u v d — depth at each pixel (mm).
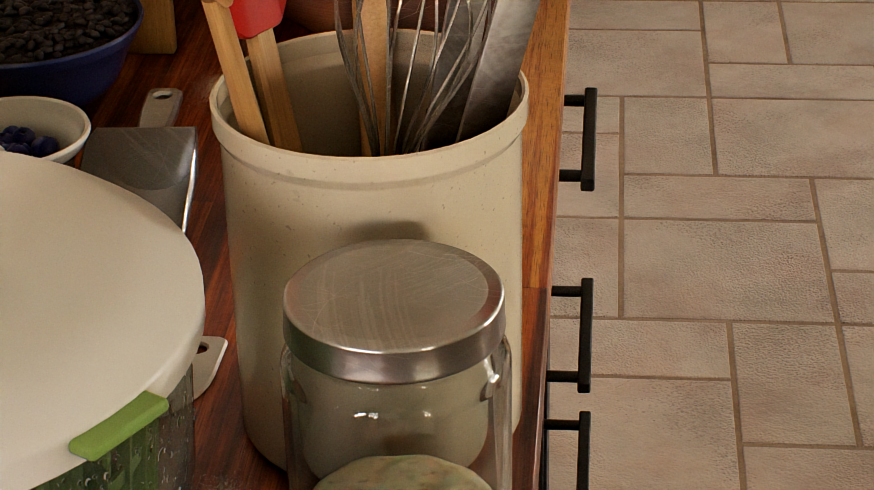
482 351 739
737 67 3556
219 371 975
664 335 2747
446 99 781
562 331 2763
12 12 1225
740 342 2726
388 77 758
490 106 855
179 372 721
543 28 1355
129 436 679
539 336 997
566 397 2614
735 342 2727
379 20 900
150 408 686
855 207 3070
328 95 924
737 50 3624
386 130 795
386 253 785
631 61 3591
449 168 807
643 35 3697
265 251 839
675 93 3463
